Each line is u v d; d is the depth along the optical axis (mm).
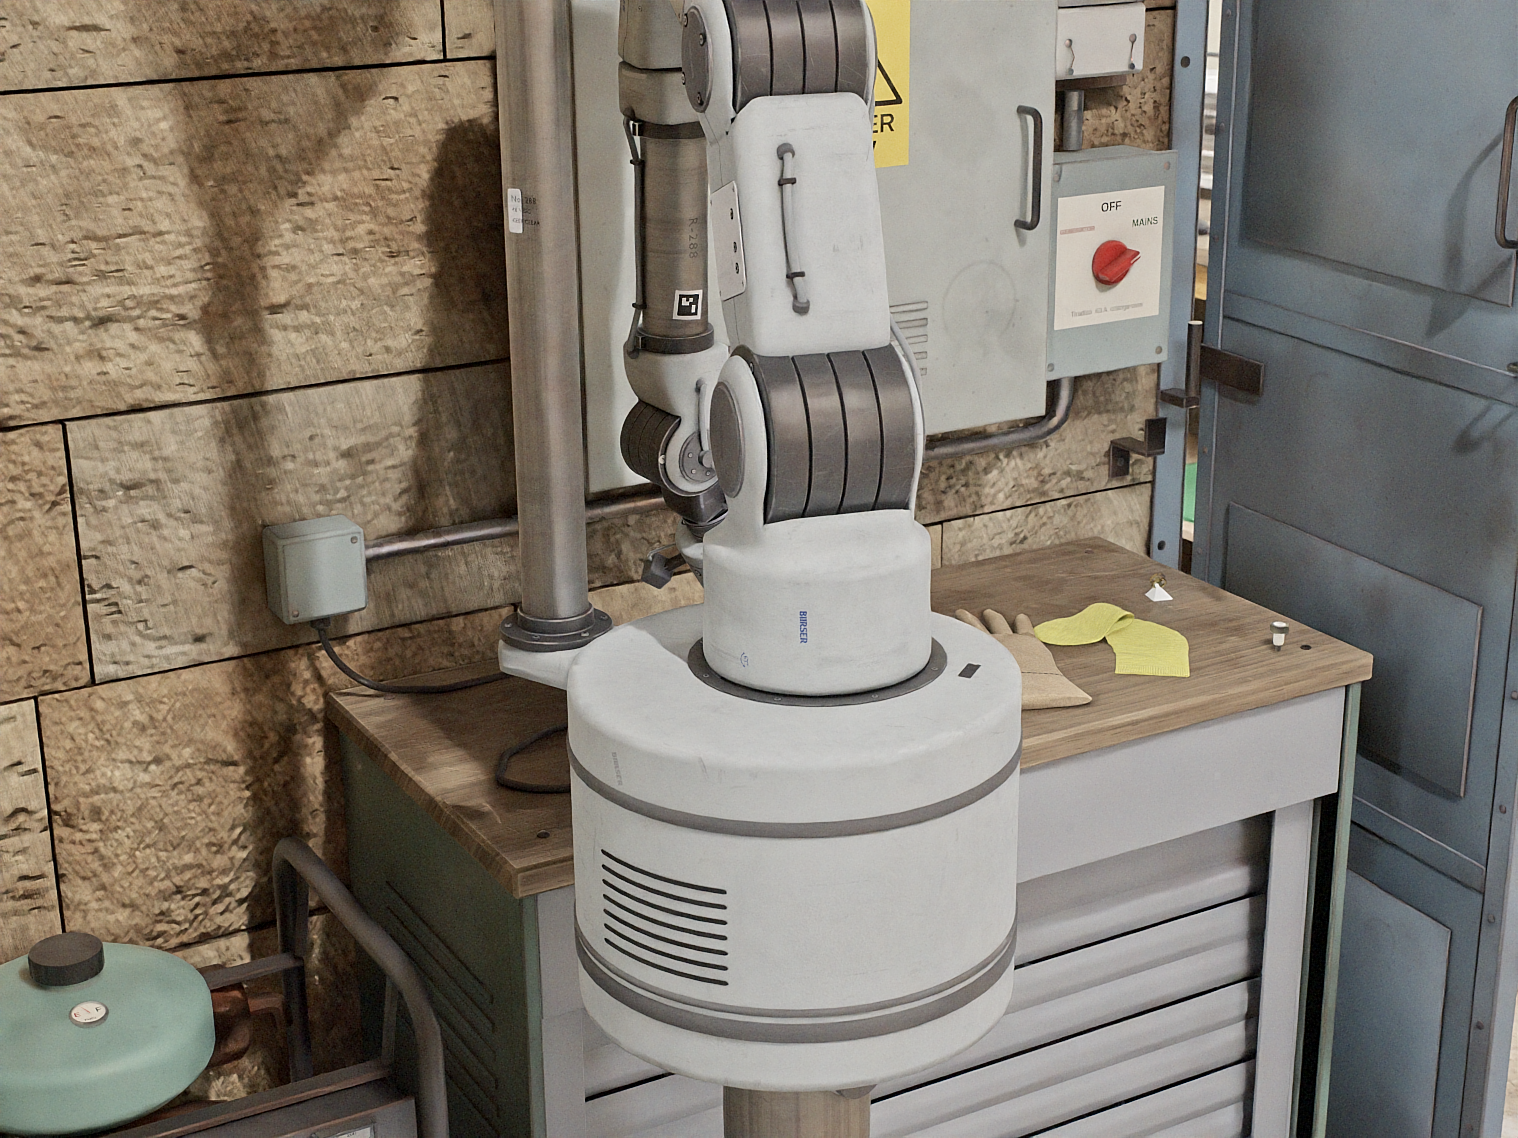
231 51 2164
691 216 1998
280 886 2361
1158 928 2564
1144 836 2388
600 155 2194
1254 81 2626
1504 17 2262
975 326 2470
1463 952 2540
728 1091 1821
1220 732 2401
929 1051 1675
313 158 2232
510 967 2070
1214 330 2761
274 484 2306
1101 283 2632
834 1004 1632
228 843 2394
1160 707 2333
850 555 1658
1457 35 2323
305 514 2332
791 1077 1649
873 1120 2411
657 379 2036
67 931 2341
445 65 2281
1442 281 2397
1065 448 2799
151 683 2307
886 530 1667
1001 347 2495
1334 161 2517
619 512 2480
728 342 2323
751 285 1636
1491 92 2293
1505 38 2266
